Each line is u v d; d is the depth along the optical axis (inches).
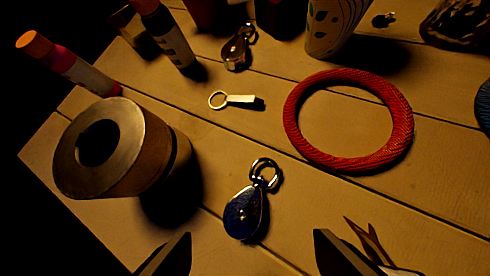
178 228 7.22
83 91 12.02
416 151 6.28
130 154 4.99
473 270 4.96
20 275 30.30
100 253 28.30
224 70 9.75
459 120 6.36
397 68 7.58
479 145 5.93
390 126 6.78
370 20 8.77
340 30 6.83
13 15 35.97
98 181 4.90
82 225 30.88
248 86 8.99
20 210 35.51
